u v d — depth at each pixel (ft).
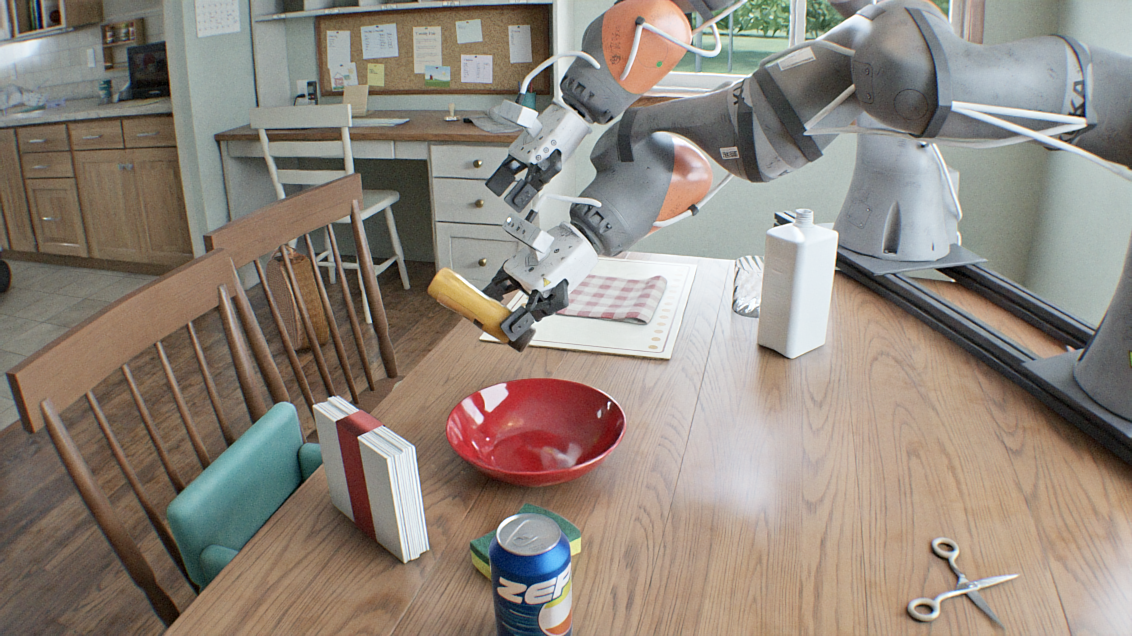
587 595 2.146
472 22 10.558
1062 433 2.822
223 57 10.198
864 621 1.988
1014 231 9.661
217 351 9.227
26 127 11.284
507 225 3.340
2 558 5.297
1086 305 7.538
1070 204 8.193
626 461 2.792
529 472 2.435
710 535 2.388
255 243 4.316
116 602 5.036
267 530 2.382
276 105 11.450
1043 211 9.196
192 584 3.225
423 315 10.271
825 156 10.043
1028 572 2.091
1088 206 7.609
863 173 4.457
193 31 9.468
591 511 2.519
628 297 4.185
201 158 10.077
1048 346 3.593
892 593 2.083
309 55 11.449
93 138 10.820
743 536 2.377
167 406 7.903
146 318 3.195
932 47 2.385
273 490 3.462
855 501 2.517
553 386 3.019
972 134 2.509
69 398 2.697
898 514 2.433
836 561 2.238
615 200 3.314
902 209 4.318
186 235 10.997
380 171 11.904
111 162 10.920
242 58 10.629
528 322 3.225
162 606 2.954
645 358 3.570
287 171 9.429
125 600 5.071
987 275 4.203
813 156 2.981
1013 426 2.902
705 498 2.573
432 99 11.214
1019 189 9.430
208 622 1.965
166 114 10.325
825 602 2.075
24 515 5.876
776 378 3.367
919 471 2.658
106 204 11.252
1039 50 2.369
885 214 4.362
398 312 10.372
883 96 2.501
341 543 2.343
